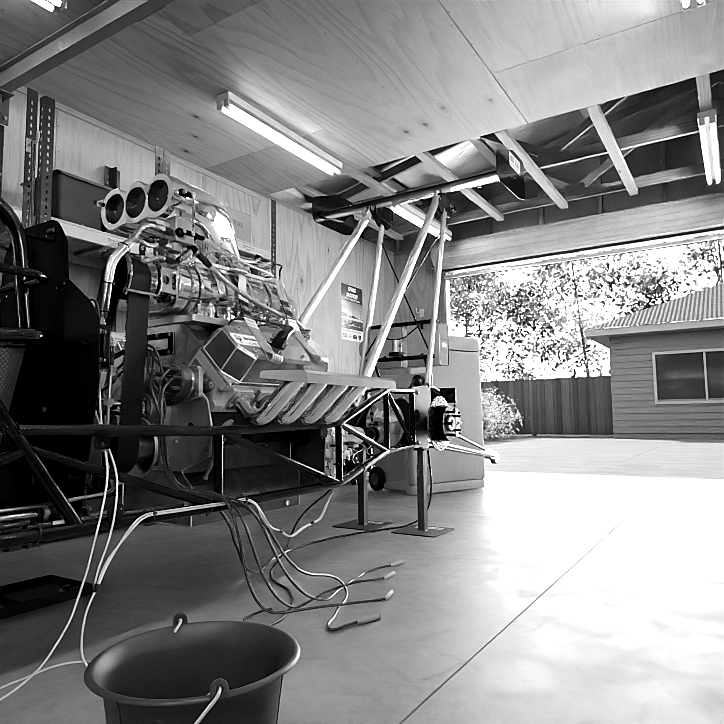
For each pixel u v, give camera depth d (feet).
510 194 22.015
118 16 9.035
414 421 10.175
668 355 49.907
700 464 23.846
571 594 6.662
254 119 12.570
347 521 11.617
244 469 7.095
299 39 10.328
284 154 14.789
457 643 5.259
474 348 17.031
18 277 5.115
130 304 5.967
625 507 12.927
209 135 13.755
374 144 14.315
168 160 12.360
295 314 8.066
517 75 11.503
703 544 9.139
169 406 6.323
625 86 11.937
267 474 7.300
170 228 6.198
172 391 5.951
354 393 7.122
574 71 11.394
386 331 9.169
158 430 5.333
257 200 17.355
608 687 4.368
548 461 26.512
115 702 2.715
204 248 6.988
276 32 10.133
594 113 12.985
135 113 12.731
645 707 4.062
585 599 6.473
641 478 18.838
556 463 25.320
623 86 11.936
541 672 4.639
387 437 9.264
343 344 20.708
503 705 4.116
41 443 5.251
